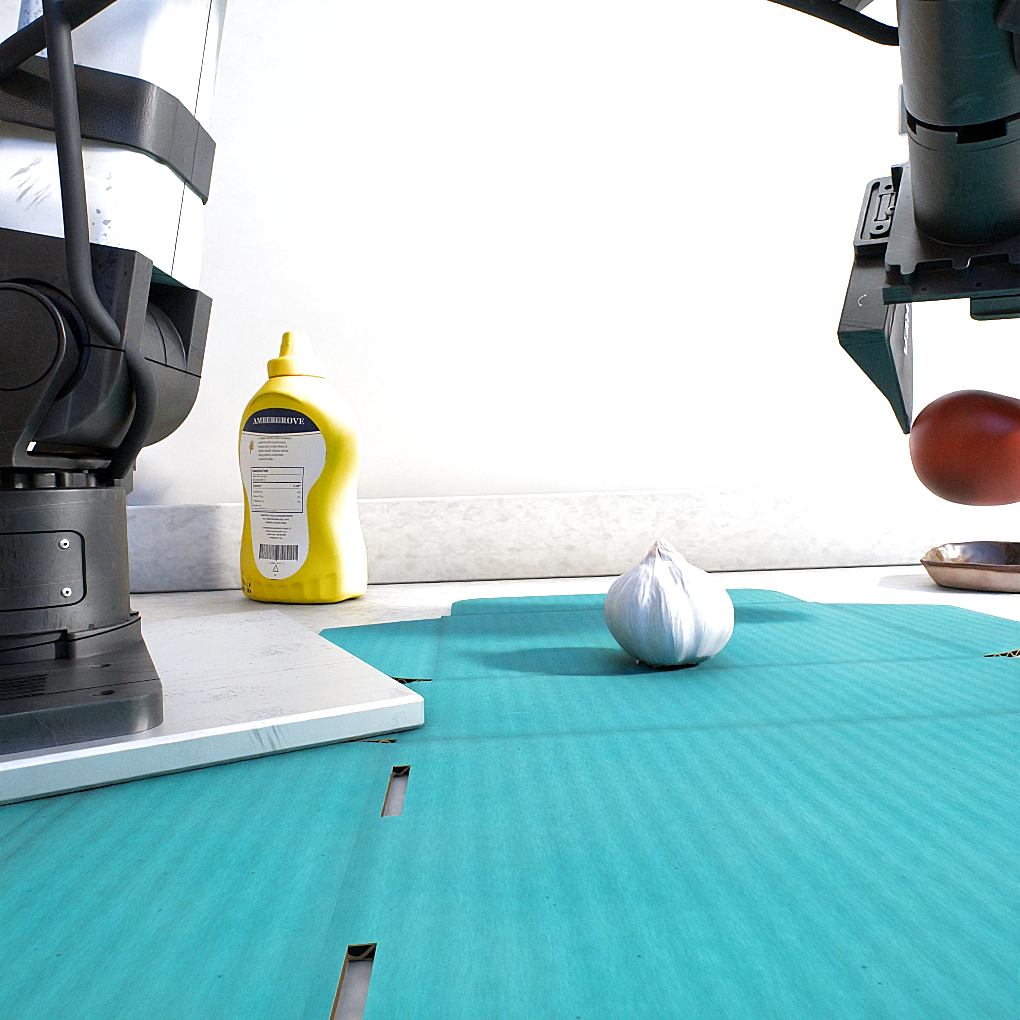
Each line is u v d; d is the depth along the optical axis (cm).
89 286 24.8
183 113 27.3
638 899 14.3
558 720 25.1
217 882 15.4
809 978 11.9
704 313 68.2
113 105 25.7
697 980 11.9
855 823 17.1
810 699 26.7
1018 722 23.7
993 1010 11.1
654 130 67.5
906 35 28.8
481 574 64.7
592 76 67.0
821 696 27.0
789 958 12.4
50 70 23.6
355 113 65.9
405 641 38.8
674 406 68.2
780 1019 11.0
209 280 65.5
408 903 14.4
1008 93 28.2
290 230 65.8
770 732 23.4
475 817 18.0
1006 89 28.1
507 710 26.4
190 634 36.4
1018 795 18.4
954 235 33.5
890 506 66.7
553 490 67.7
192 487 65.8
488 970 12.3
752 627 39.8
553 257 67.2
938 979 11.8
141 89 25.8
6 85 25.3
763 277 68.4
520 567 64.9
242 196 65.5
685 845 16.3
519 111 66.7
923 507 66.9
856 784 19.3
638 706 26.4
